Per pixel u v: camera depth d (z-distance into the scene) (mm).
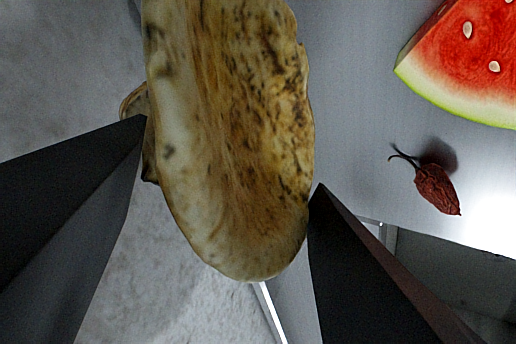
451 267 684
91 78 132
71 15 121
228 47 75
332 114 269
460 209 270
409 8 201
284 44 84
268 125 90
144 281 176
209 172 59
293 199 96
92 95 133
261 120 88
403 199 309
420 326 64
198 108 54
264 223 79
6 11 103
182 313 211
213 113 65
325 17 219
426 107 241
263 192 85
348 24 218
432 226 321
